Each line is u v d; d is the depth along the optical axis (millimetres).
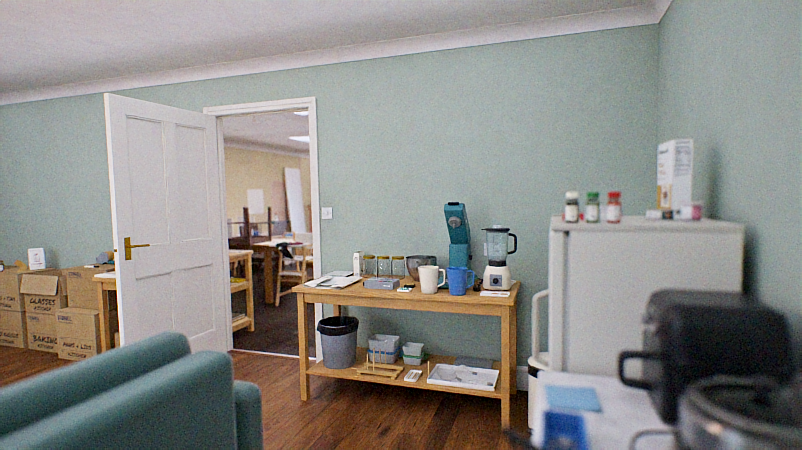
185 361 1484
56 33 2807
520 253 2927
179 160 3299
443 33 2898
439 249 3102
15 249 4546
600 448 1009
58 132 4220
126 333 2904
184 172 3343
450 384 2589
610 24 2647
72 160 4188
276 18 2630
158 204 3134
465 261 2877
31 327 3940
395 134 3143
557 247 1472
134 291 2954
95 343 3571
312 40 3010
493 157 2936
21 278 3961
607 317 1439
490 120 2925
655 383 1152
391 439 2402
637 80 2634
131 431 1195
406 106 3101
